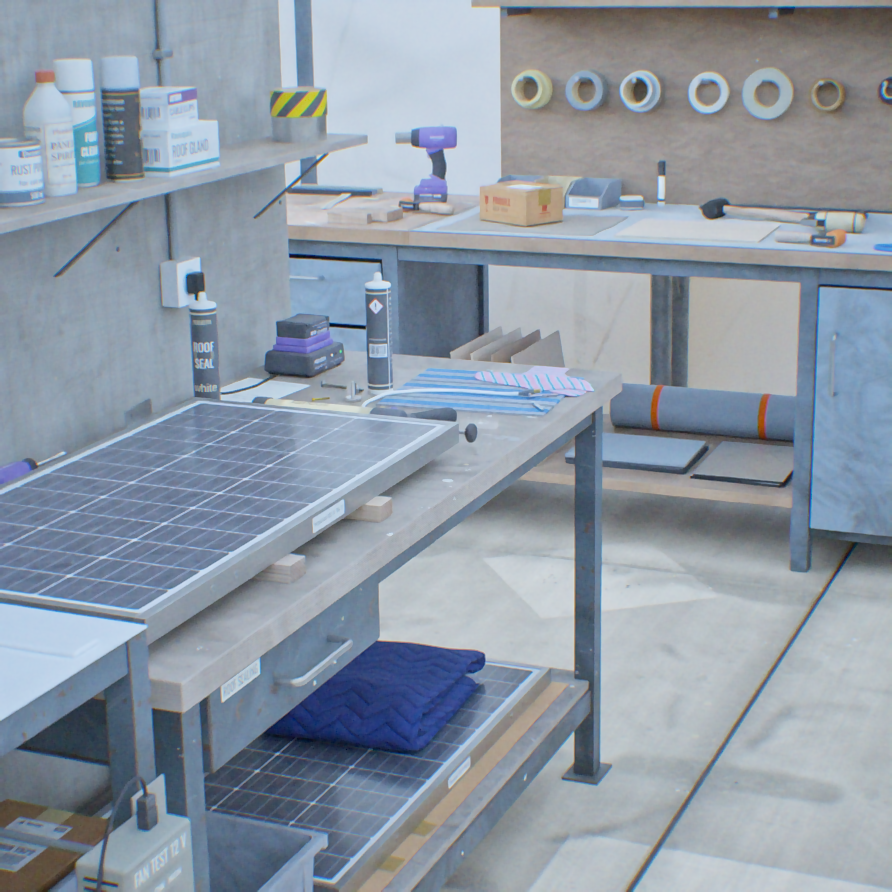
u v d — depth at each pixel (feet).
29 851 9.211
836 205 17.890
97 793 11.274
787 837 11.760
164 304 11.423
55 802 10.859
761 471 17.062
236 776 10.833
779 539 17.507
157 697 7.202
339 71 21.071
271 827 9.272
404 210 18.294
